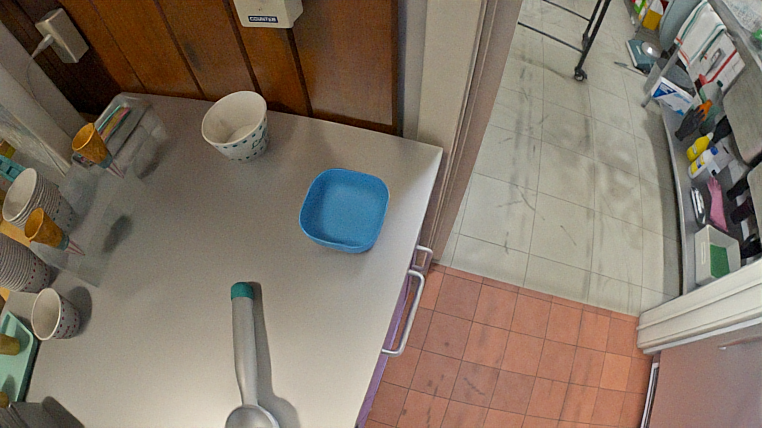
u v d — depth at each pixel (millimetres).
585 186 1509
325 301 426
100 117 551
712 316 762
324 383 384
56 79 665
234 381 383
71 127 598
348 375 387
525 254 1382
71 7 402
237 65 486
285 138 531
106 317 413
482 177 1537
